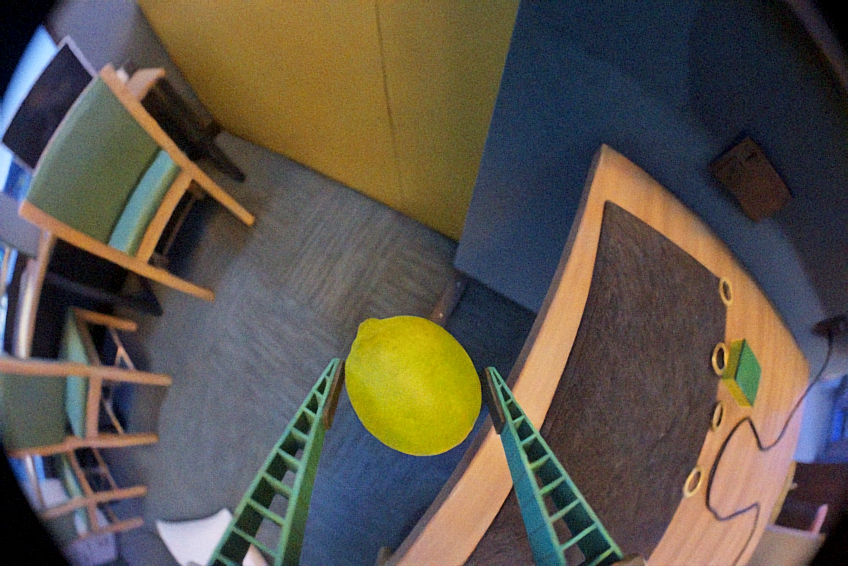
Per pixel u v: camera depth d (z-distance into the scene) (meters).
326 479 0.739
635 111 0.208
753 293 0.219
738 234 0.215
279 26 0.389
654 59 0.146
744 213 0.189
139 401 0.714
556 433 0.171
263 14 0.355
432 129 0.551
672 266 0.217
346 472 0.755
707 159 0.186
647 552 0.122
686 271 0.216
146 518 0.456
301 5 0.324
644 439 0.167
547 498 0.154
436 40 0.338
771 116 0.088
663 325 0.198
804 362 0.180
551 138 0.314
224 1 0.309
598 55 0.181
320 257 0.985
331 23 0.360
